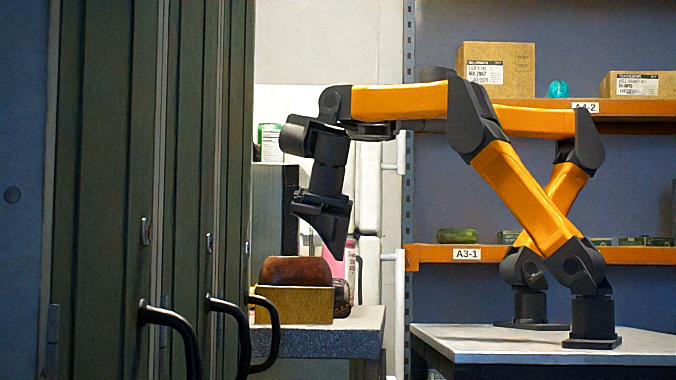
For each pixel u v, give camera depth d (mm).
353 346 1516
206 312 1140
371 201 2815
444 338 1830
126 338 794
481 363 1514
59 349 640
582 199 4061
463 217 4070
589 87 4097
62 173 643
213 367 1195
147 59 862
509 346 1639
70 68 657
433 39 4132
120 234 781
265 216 2254
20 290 604
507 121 2218
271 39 4153
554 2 4129
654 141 4071
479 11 4136
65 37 647
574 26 4119
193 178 1065
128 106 801
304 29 4152
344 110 1892
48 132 616
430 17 4140
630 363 1517
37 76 614
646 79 3651
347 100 1891
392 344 4039
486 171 1765
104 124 735
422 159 4094
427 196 4082
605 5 4121
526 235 2228
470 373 1512
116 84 766
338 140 1906
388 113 1862
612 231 4047
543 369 1516
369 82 4126
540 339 1835
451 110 1783
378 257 2806
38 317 603
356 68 4133
